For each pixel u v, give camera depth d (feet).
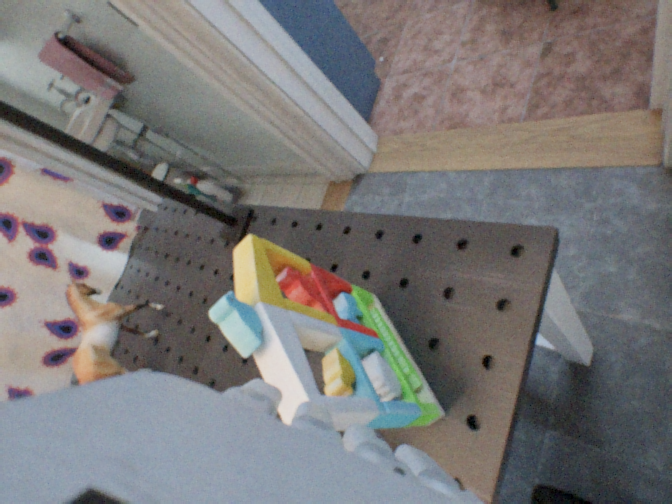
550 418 2.857
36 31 4.281
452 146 4.279
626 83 3.343
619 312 2.814
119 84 4.201
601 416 2.675
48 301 2.548
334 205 5.189
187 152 6.942
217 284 1.958
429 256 1.226
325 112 4.259
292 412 0.601
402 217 1.350
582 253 3.102
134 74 4.527
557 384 2.902
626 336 2.740
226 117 4.864
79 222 2.641
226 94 3.839
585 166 3.308
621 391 2.653
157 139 6.769
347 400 0.677
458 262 1.156
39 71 5.442
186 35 3.175
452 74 4.673
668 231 2.796
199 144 6.271
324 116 4.256
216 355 1.757
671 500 2.331
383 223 1.396
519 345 0.971
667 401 2.491
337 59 4.733
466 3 4.946
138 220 2.719
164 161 8.154
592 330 2.880
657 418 2.494
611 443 2.593
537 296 0.984
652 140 3.052
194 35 3.215
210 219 2.248
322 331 0.803
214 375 1.715
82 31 3.946
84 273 2.658
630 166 3.094
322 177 5.587
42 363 2.590
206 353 1.811
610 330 2.811
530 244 1.040
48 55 4.116
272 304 0.715
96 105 4.909
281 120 4.114
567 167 3.404
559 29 3.950
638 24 3.455
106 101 4.981
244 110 4.144
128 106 5.637
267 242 0.896
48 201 2.466
